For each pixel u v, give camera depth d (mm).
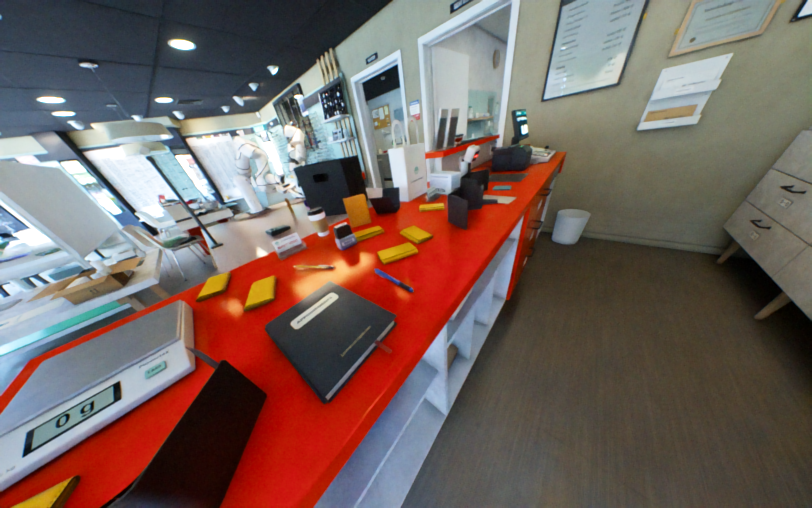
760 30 1040
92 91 2769
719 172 1334
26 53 1872
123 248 4673
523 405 911
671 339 1047
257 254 950
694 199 1455
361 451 442
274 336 339
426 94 2328
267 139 5484
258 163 1497
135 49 2100
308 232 1108
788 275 903
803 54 1009
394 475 615
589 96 1541
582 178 1801
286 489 191
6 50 1796
